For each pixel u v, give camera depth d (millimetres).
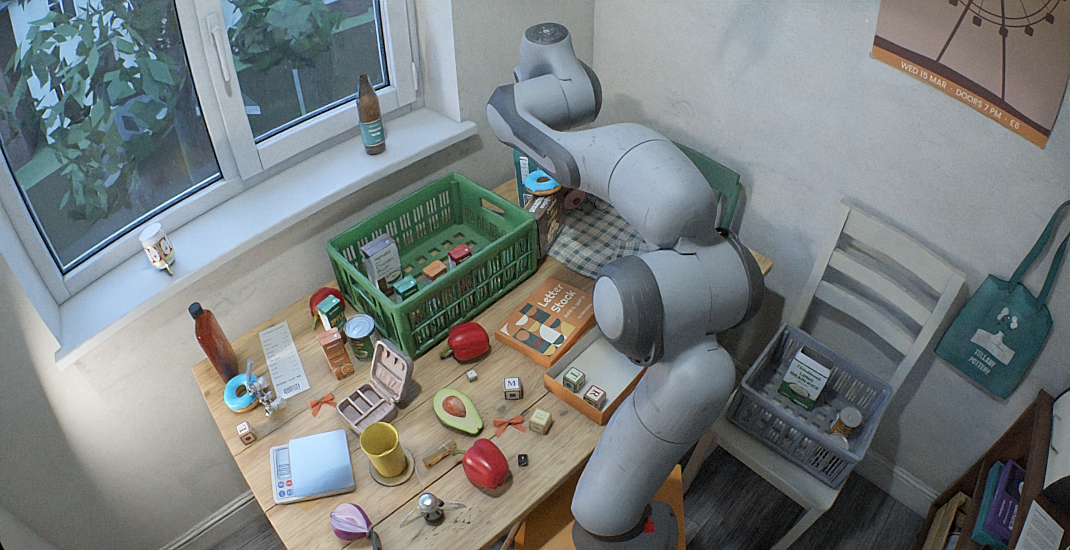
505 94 790
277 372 1105
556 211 1392
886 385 1191
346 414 1028
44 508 844
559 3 1469
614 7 1526
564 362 1111
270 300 1247
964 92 875
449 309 1241
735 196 1466
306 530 834
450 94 1410
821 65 1146
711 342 593
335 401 1057
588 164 667
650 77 1573
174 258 1036
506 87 802
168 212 1088
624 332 560
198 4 882
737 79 1355
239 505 1427
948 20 823
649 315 548
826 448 1111
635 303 547
